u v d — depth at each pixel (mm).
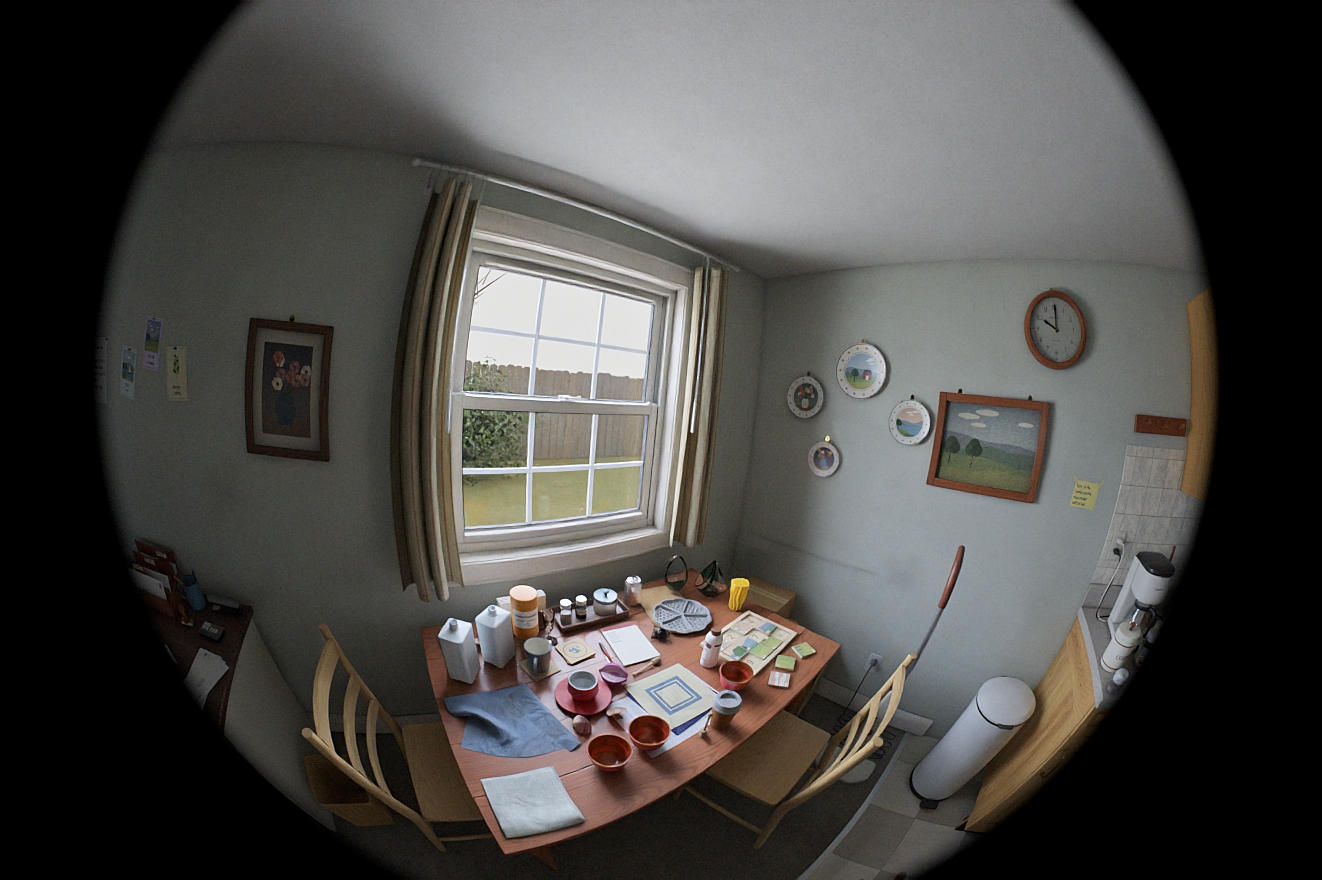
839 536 1369
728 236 1346
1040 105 207
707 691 709
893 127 514
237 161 318
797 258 1458
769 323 1805
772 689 700
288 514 560
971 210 680
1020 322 806
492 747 408
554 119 677
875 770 578
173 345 258
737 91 546
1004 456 832
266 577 457
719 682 748
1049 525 612
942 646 827
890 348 1278
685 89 562
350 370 713
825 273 1545
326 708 243
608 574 1298
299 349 599
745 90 539
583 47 444
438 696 507
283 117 340
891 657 996
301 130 430
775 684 712
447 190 719
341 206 630
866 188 791
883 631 1074
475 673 631
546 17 356
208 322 365
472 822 328
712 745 506
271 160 417
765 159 782
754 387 1812
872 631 1116
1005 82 226
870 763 617
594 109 644
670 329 1505
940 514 1017
